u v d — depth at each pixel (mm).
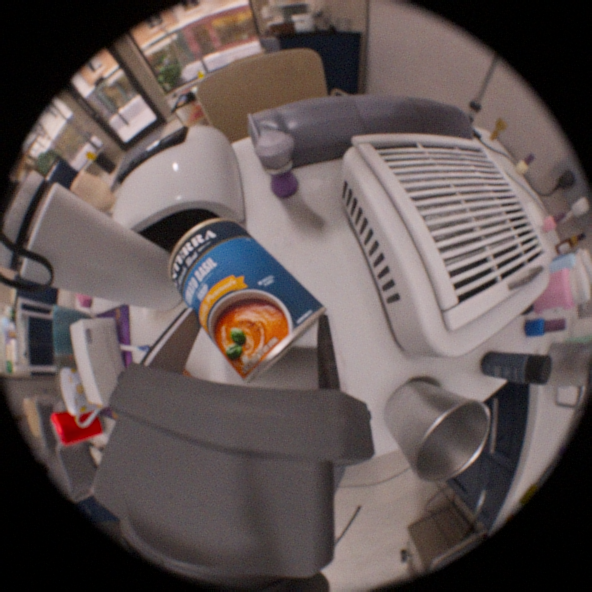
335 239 205
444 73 208
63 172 759
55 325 124
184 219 230
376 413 162
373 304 186
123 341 214
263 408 53
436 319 111
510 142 182
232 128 492
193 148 163
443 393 110
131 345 212
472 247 109
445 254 111
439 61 179
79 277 79
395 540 464
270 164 169
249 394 56
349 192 163
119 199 156
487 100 156
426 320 112
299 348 186
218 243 126
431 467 86
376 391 168
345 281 194
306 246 207
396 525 534
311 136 190
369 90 622
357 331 183
